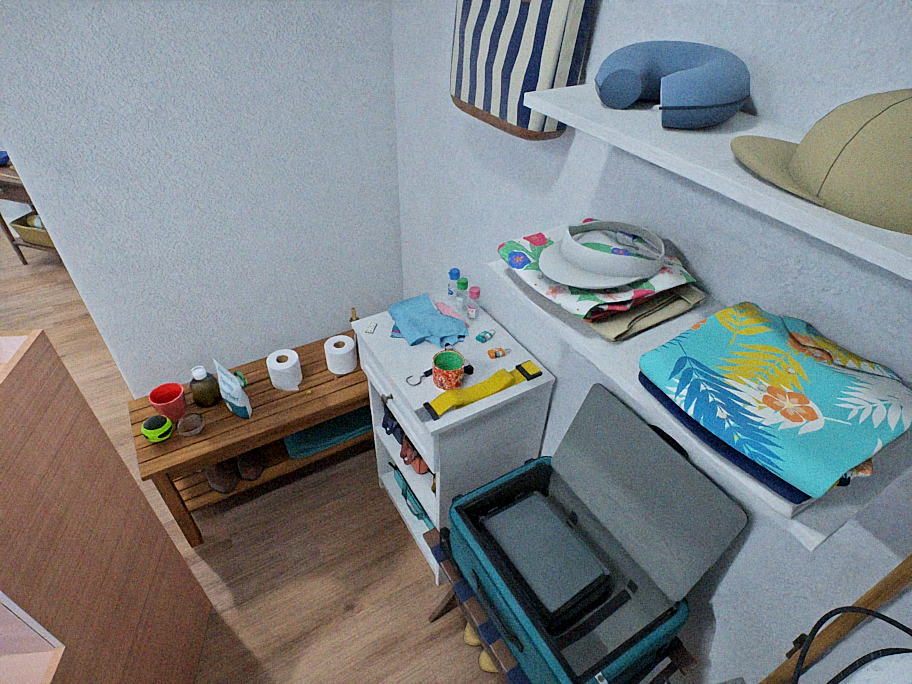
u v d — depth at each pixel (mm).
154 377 1892
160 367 1882
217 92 1485
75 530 1073
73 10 1230
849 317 754
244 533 1987
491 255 1554
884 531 806
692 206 920
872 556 835
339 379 1982
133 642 1269
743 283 882
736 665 1195
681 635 1340
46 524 986
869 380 658
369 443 2335
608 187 1074
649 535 1159
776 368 686
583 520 1382
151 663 1349
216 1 1364
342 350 1954
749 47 753
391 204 1995
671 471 1111
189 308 1812
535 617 1092
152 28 1328
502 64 1046
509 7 1015
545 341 1453
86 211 1484
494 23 1049
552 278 814
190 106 1471
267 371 2004
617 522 1226
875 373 684
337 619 1759
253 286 1892
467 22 1110
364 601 1807
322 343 2139
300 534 1992
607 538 1312
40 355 996
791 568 980
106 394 2515
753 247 847
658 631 1077
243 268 1832
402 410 1466
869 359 748
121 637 1218
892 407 628
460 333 1549
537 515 1341
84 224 1500
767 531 1001
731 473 629
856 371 687
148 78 1383
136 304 1709
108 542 1189
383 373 1511
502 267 996
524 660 1132
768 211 558
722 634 1204
